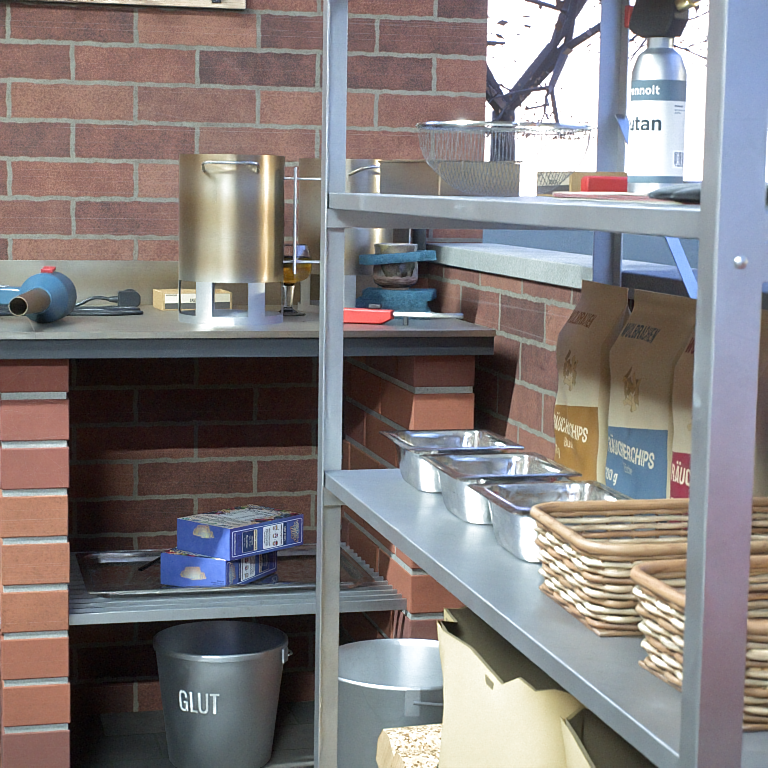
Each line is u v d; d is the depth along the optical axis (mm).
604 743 1613
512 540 1883
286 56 3466
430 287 3577
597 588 1563
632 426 2149
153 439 3492
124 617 2958
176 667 3151
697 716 1192
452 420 3036
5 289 2958
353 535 3484
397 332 2940
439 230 3589
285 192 3499
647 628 1435
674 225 1235
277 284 3491
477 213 1701
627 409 2167
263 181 2977
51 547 2886
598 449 2294
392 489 2298
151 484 3502
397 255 3144
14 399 2845
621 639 1555
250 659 3137
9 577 2875
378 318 3045
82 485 3467
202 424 3513
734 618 1188
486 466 2198
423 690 2620
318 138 3502
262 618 3595
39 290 2880
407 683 2896
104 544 3493
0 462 2853
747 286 1161
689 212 1210
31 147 3363
